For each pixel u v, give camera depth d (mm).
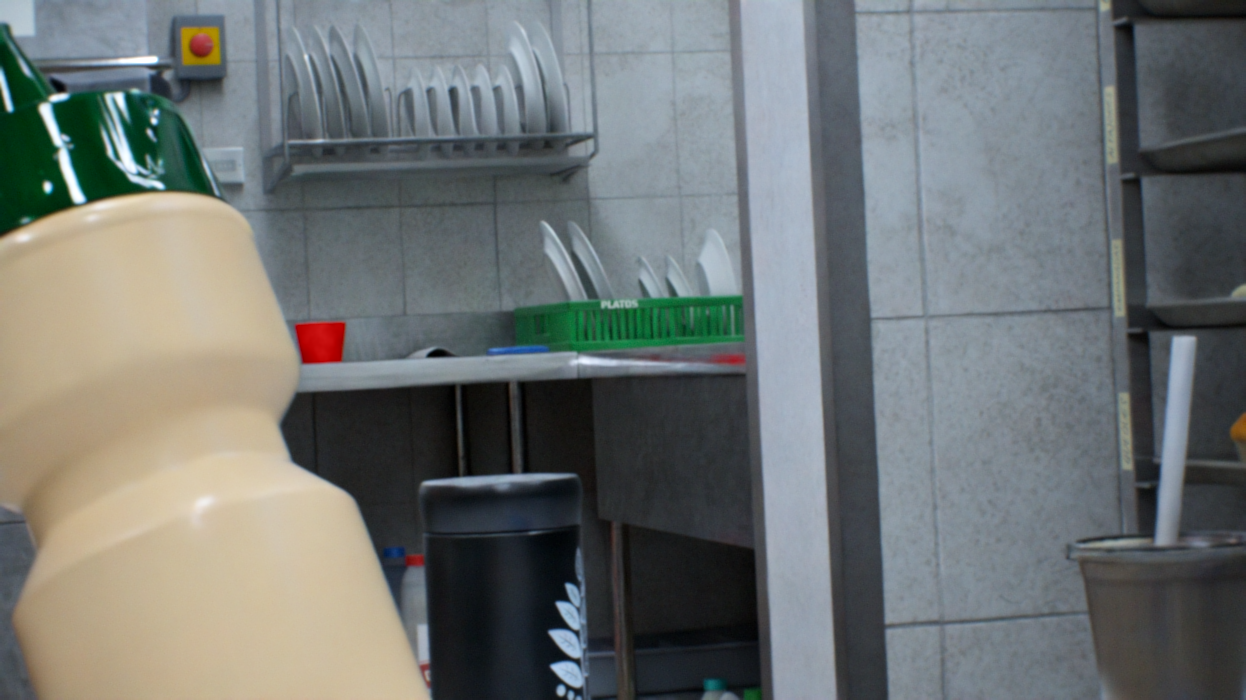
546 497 1022
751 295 3050
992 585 2829
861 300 2797
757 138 3006
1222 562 1024
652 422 4714
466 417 5764
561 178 5901
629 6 5947
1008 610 2832
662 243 5958
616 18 5940
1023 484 2838
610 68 5936
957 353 2823
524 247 5887
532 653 1019
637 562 5937
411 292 5829
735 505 4254
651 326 5600
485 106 5640
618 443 4952
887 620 2801
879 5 2807
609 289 5432
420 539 5827
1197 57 2889
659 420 4669
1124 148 2739
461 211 5855
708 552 5975
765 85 2969
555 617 1024
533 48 5702
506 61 5757
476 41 5868
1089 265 2858
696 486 4464
